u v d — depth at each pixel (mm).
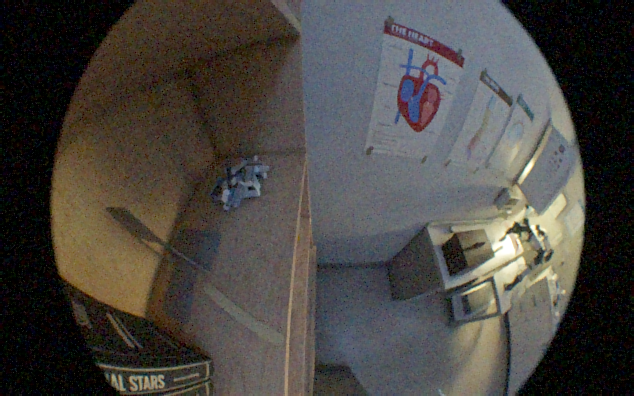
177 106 202
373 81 327
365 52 266
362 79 326
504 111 235
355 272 1433
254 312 166
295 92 272
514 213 778
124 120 85
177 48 63
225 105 278
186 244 219
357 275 1413
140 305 111
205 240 227
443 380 552
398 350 908
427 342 893
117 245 93
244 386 97
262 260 214
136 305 102
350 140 481
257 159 379
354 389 475
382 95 354
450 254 671
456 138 409
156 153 177
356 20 199
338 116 419
